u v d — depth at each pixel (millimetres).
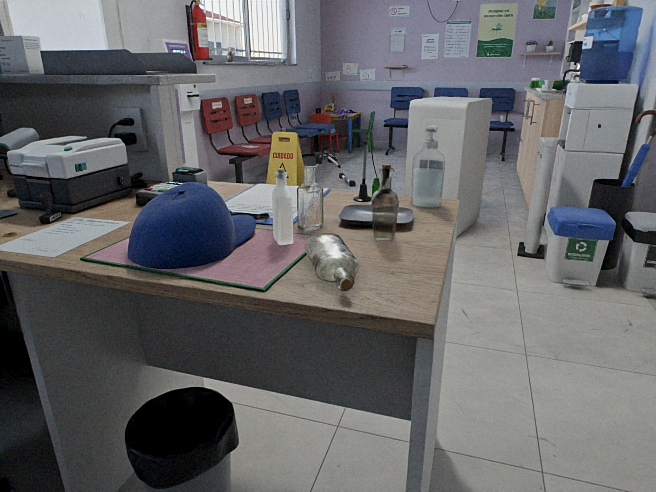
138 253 786
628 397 1608
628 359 1818
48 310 984
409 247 876
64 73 1326
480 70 5968
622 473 1307
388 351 1059
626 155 2841
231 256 825
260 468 1325
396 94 6299
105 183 1151
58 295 1004
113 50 1258
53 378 1014
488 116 3163
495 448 1393
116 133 1325
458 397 1610
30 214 1079
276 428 1472
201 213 789
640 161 2489
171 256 768
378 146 6684
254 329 1155
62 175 1041
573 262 2400
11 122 1496
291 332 1124
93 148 1112
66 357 1042
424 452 727
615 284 2448
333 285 723
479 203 3400
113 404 1204
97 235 941
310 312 666
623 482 1278
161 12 3286
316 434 1448
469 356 1838
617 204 2488
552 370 1753
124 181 1210
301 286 720
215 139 4134
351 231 963
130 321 1233
